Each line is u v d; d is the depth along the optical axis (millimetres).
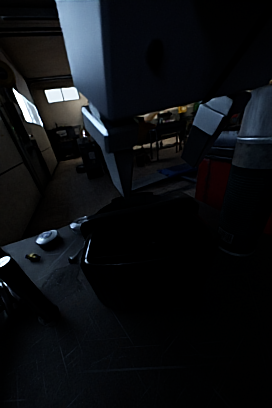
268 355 154
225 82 71
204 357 160
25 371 173
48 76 5686
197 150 131
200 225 178
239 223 229
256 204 204
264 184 188
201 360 159
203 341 172
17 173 2357
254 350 159
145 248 159
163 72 52
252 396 134
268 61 76
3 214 1666
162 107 62
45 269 305
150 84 52
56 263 315
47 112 7013
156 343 177
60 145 7348
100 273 159
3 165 2007
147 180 2974
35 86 6474
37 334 204
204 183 458
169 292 189
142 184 2858
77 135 7869
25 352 189
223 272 240
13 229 1765
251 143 177
